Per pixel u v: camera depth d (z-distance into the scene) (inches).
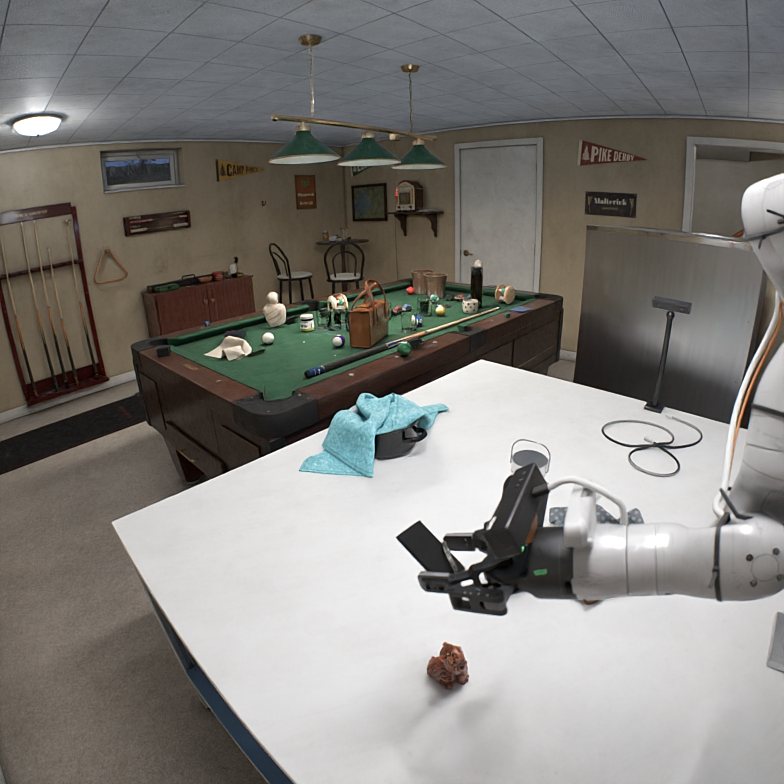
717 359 54.63
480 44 72.39
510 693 21.03
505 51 75.40
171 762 37.82
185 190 153.75
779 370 11.89
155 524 35.41
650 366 65.40
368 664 23.46
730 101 84.89
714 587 11.95
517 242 161.09
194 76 80.73
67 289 130.59
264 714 20.17
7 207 109.04
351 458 44.05
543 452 45.20
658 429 48.10
